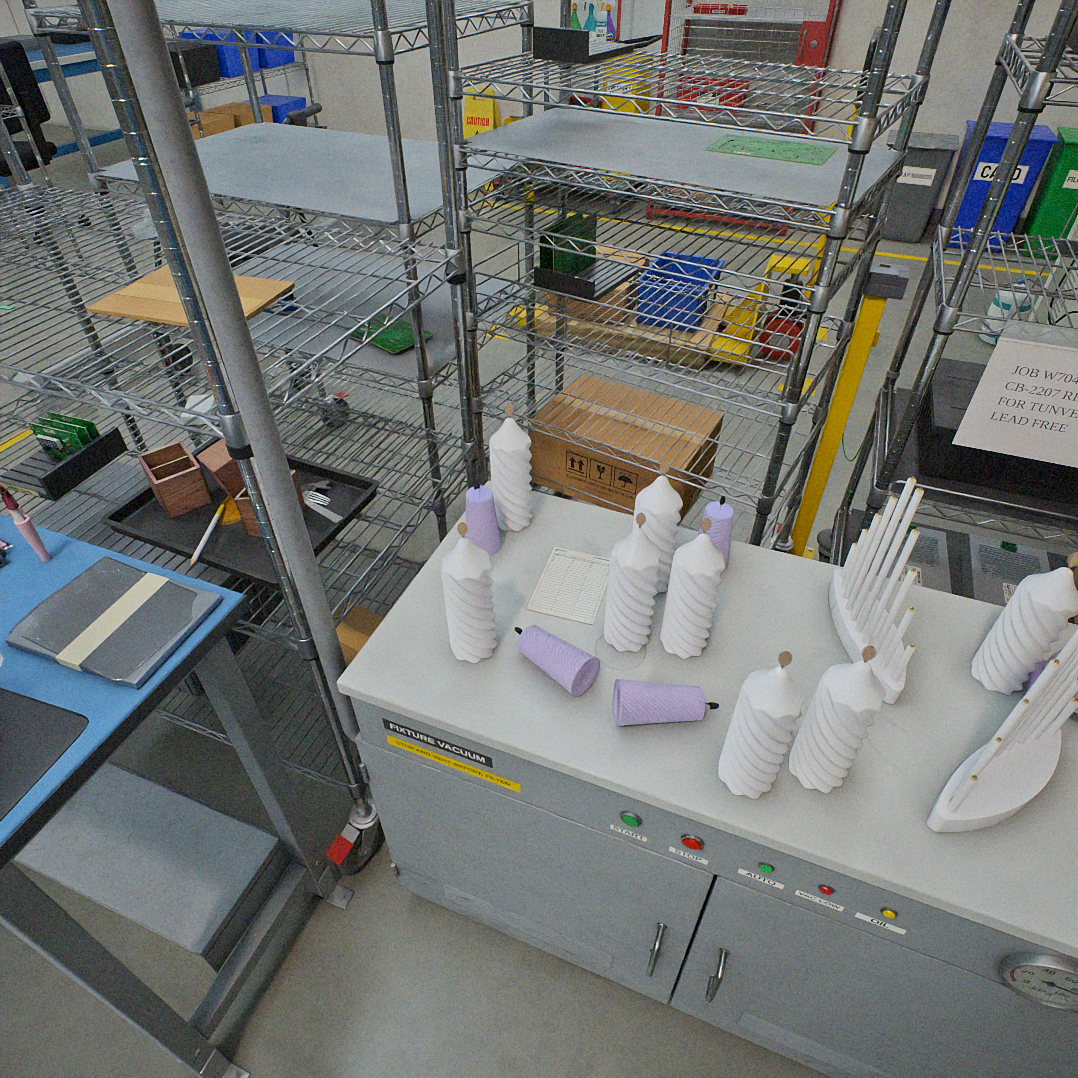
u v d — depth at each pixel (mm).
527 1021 1311
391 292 2028
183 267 715
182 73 4393
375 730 1033
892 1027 1001
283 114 5226
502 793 1006
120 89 613
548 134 1505
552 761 895
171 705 1833
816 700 796
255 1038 1292
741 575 1139
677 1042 1286
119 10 527
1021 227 4444
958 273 1149
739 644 1032
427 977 1365
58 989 1350
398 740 1024
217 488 1371
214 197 1578
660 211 4627
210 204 630
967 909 762
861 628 1002
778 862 848
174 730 1777
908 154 4093
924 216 4257
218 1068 1226
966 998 878
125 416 1895
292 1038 1291
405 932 1425
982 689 972
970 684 979
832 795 856
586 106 1257
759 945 998
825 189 1208
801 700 756
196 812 1354
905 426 1329
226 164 1751
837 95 4387
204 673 982
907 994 927
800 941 947
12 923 764
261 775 1147
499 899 1264
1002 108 4135
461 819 1113
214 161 1772
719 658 1013
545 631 995
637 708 895
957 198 1434
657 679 985
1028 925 746
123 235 1291
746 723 783
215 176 1672
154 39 544
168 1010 1060
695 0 4360
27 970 1375
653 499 999
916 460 1502
